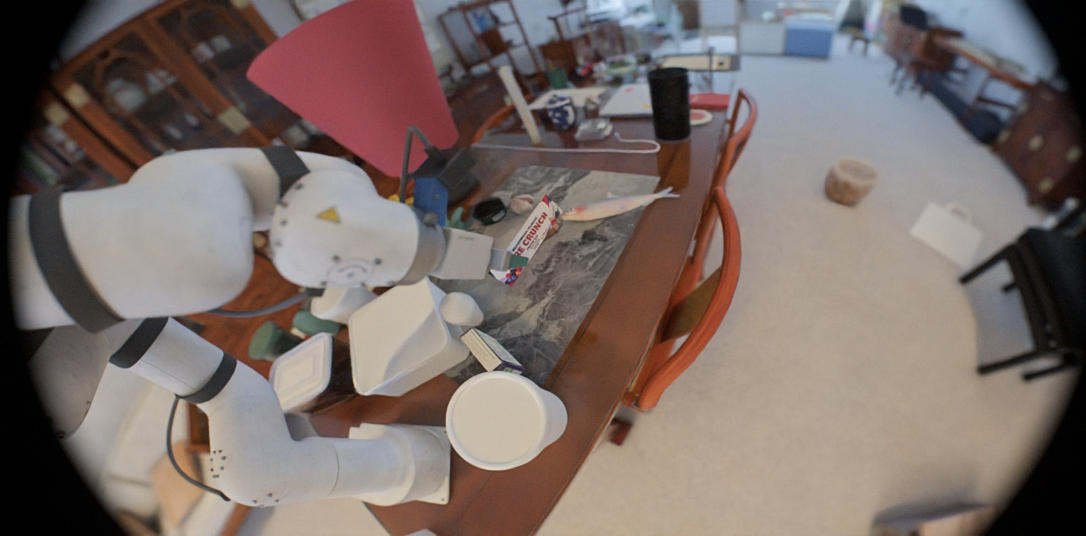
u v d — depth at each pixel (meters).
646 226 0.523
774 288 1.079
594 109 0.964
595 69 1.256
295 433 1.192
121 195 0.059
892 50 2.029
